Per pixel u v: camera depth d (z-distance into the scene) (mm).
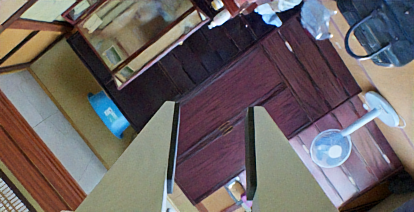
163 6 2374
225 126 3665
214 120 3683
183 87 3628
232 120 3673
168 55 3569
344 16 2145
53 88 4291
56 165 1627
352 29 1996
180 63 3558
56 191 1615
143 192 122
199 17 2277
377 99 3240
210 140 3729
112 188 124
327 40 3467
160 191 122
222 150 3744
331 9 3022
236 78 3583
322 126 3795
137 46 2437
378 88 3195
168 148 132
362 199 4387
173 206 3348
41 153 1577
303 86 3567
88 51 3600
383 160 3838
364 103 3703
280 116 3641
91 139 4400
